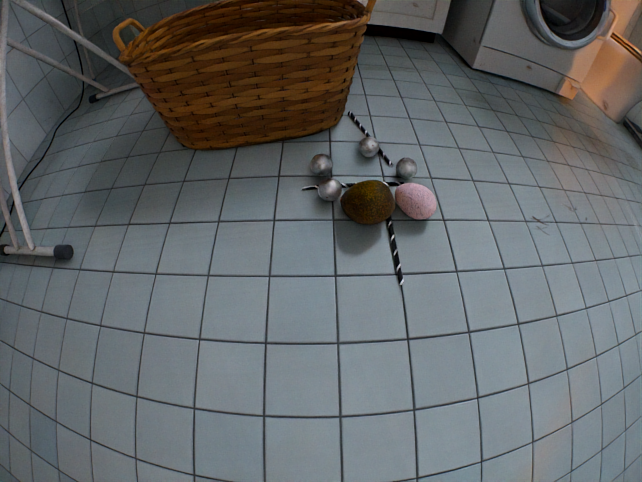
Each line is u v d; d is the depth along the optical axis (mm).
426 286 401
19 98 451
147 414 288
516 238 449
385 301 389
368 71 738
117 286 383
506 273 414
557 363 328
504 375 328
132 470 237
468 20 731
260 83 414
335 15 528
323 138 563
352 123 593
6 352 276
